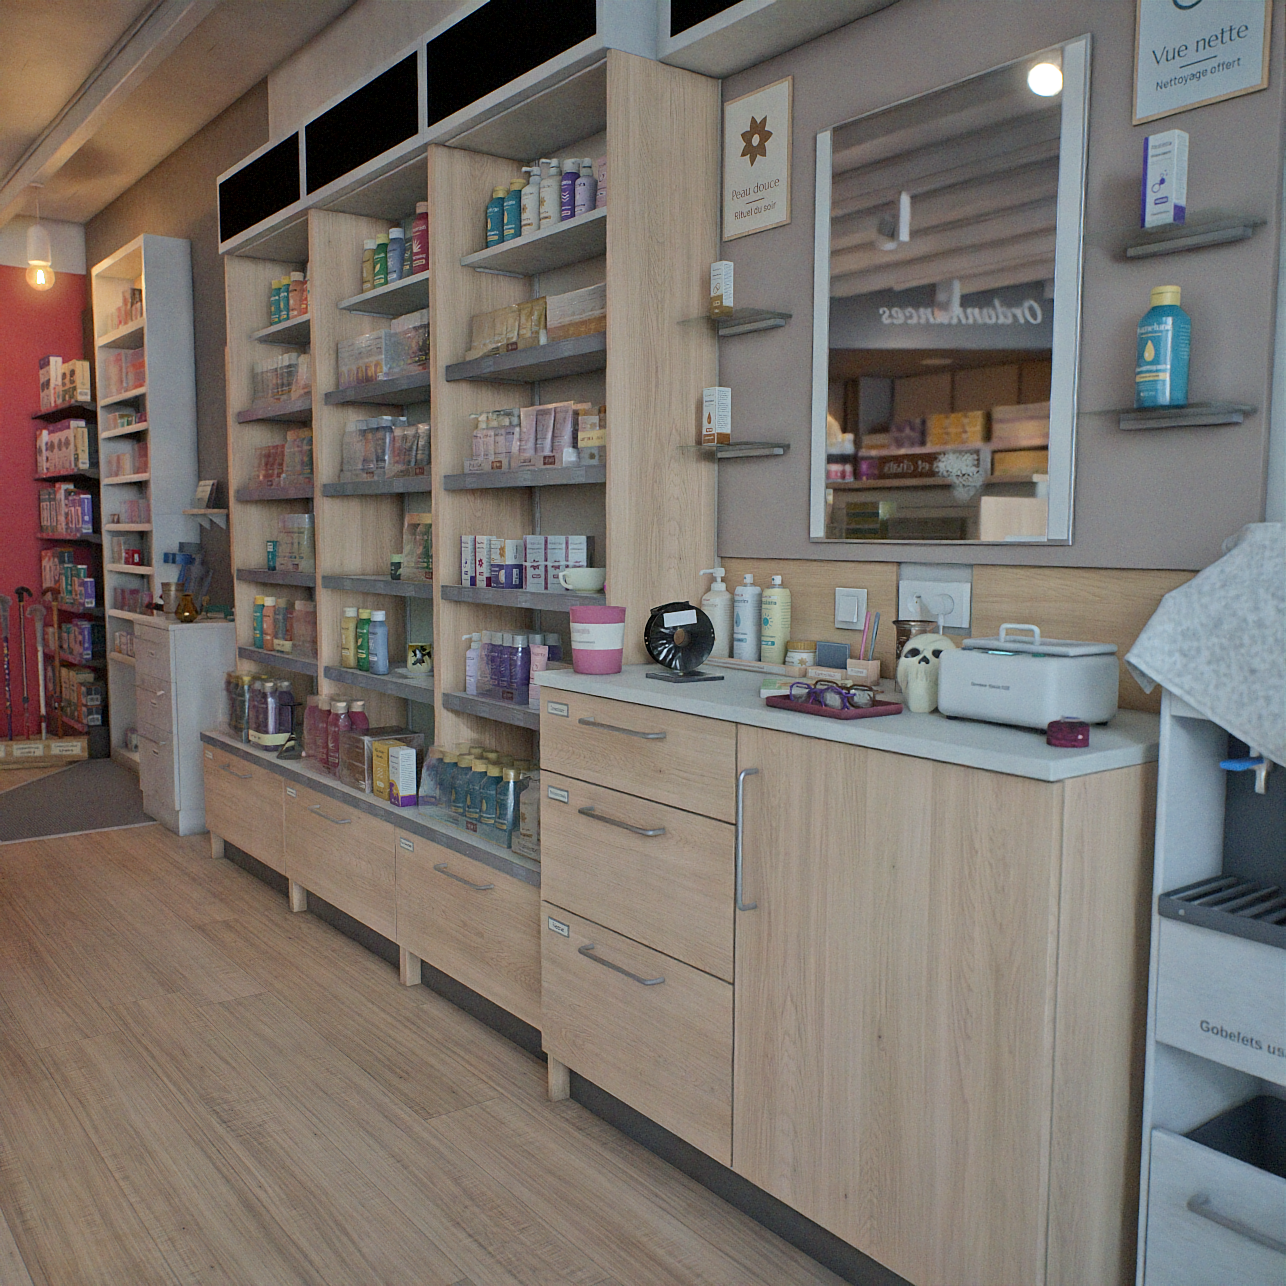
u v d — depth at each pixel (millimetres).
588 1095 2520
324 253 3716
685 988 2145
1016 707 1738
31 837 4724
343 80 4185
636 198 2523
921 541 2251
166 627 4705
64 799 5392
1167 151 1751
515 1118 2485
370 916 3320
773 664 2431
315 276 3705
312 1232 2079
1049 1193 1586
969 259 2130
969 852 1636
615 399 2532
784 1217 2058
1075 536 2007
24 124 5318
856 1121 1831
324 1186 2225
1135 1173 1708
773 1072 1973
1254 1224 1513
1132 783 1624
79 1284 1933
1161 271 1865
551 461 2803
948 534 2199
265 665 4504
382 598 3919
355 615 3763
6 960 3385
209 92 4921
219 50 4490
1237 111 1760
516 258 3047
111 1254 2013
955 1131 1681
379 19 3946
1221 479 1808
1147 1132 1625
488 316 3053
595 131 2971
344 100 3415
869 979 1794
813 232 2438
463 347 3157
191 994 3143
